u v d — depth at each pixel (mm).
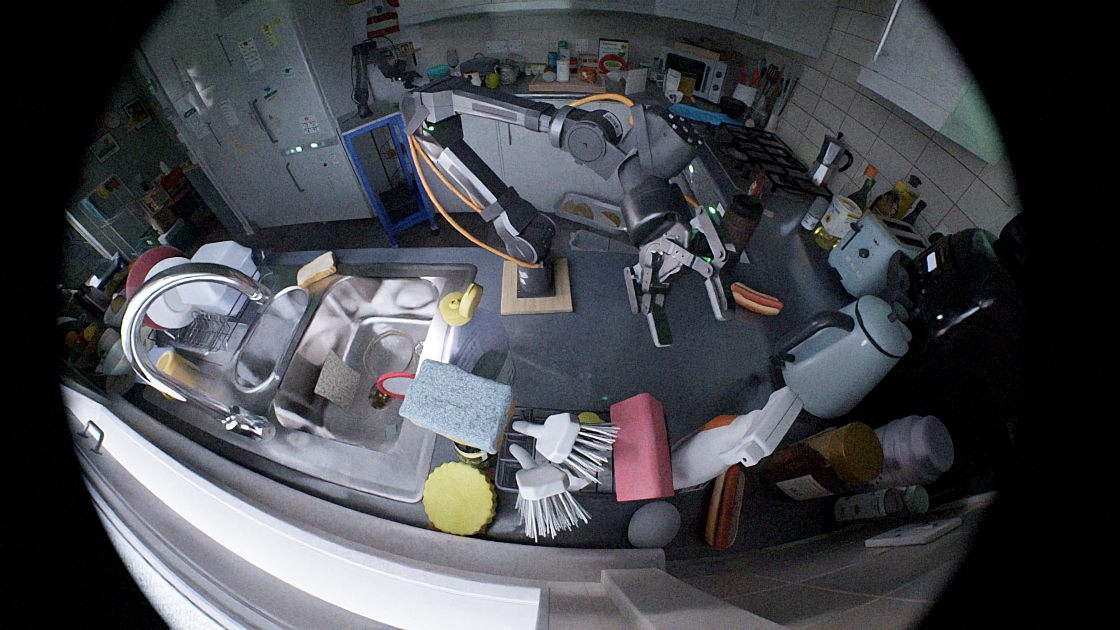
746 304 577
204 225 2688
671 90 1403
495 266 681
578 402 496
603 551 309
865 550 192
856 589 116
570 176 1928
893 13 283
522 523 387
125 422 311
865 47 580
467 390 297
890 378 362
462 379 303
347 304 722
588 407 490
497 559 301
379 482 413
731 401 481
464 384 301
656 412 343
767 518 359
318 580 235
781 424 205
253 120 1484
